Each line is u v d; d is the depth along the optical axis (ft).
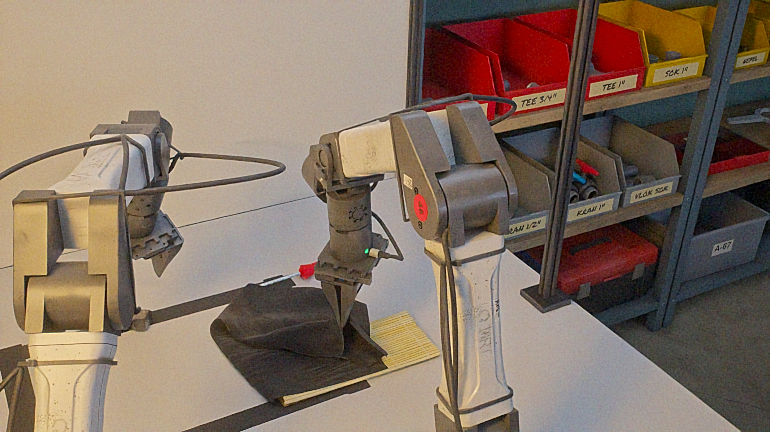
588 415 3.529
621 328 8.599
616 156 7.435
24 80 4.065
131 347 3.869
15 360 3.766
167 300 4.210
